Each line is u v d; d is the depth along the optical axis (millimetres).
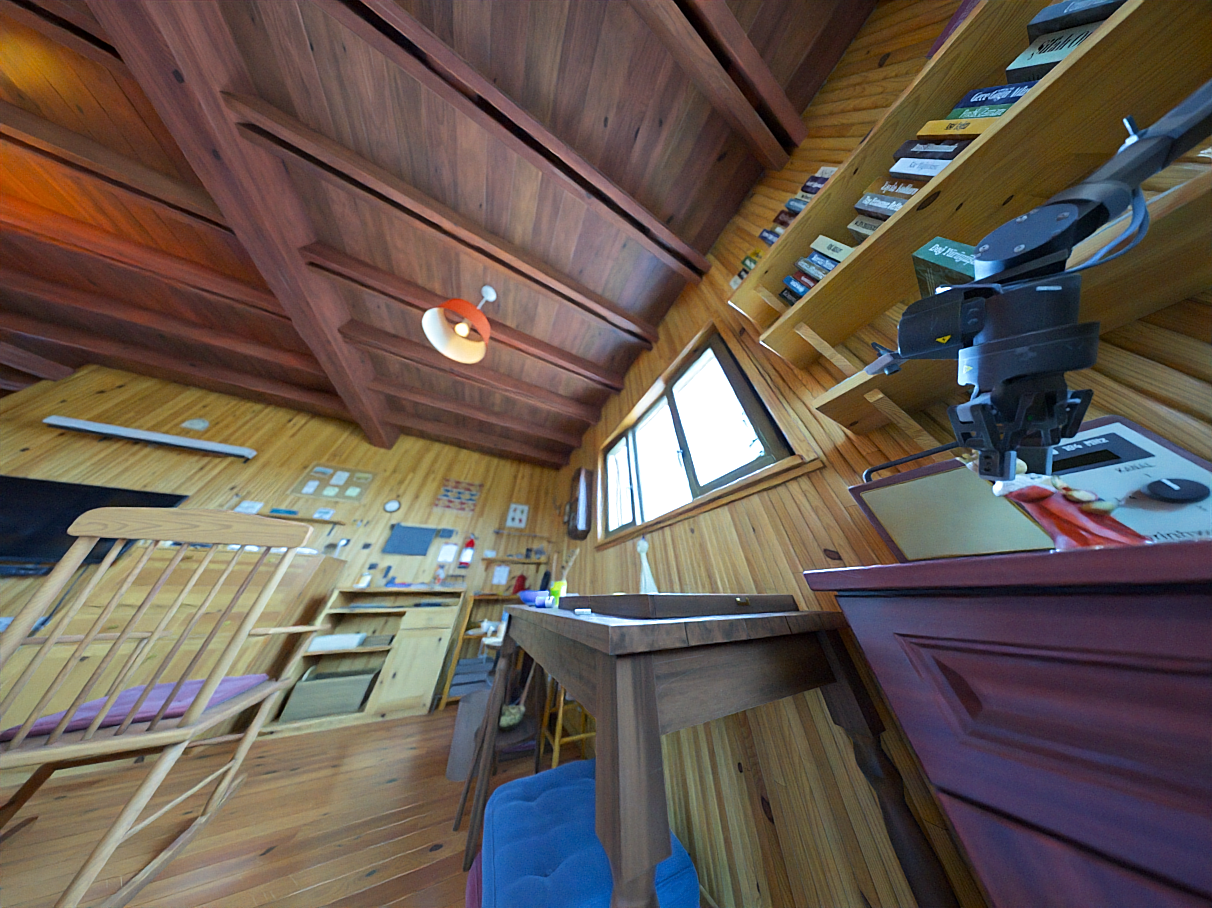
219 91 890
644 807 224
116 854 772
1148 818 138
